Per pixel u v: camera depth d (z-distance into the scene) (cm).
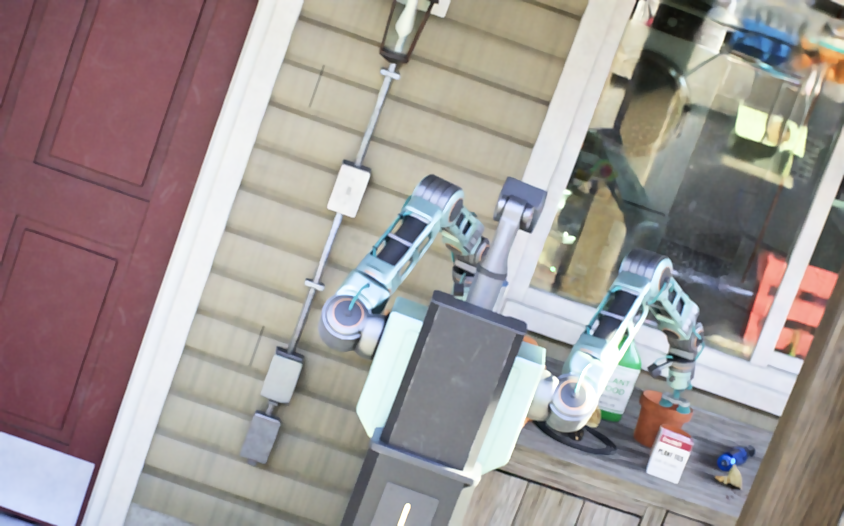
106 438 615.5
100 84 593.7
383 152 580.9
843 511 415.1
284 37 572.9
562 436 552.6
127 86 593.7
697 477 558.2
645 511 540.5
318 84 577.1
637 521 540.6
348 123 581.0
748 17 1193.7
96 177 600.5
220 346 592.8
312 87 577.2
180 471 600.8
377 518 485.0
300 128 579.6
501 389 480.3
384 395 493.0
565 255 1024.8
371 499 484.4
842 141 580.8
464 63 575.4
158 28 590.1
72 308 607.6
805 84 1169.5
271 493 602.0
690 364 546.3
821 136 1156.9
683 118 1123.2
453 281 551.8
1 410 615.5
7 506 620.3
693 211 1218.0
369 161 581.3
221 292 589.6
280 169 582.2
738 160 1211.4
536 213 494.9
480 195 583.0
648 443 567.7
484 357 477.7
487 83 577.5
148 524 605.6
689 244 1222.2
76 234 602.7
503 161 580.9
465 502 484.8
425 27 573.7
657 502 538.1
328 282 588.9
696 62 1125.8
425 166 581.6
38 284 606.2
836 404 409.9
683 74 1127.5
